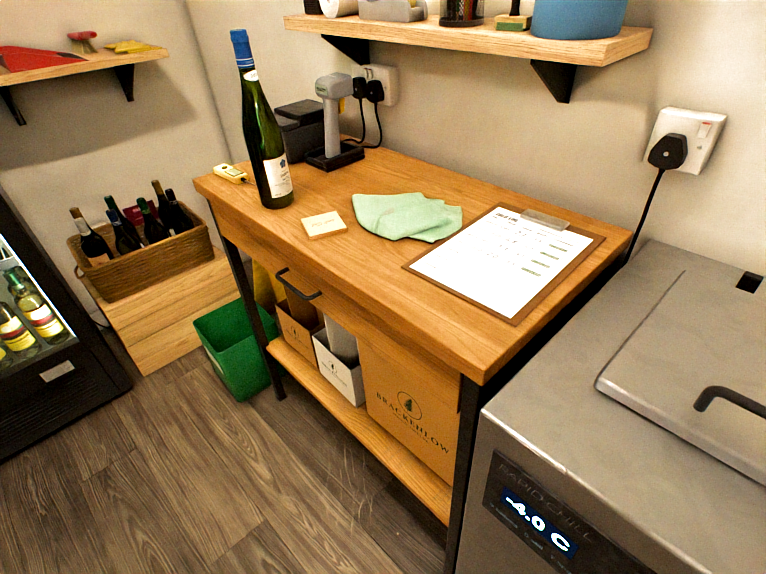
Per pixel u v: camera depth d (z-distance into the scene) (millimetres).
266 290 1835
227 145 2064
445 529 1254
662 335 547
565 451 454
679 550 376
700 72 635
